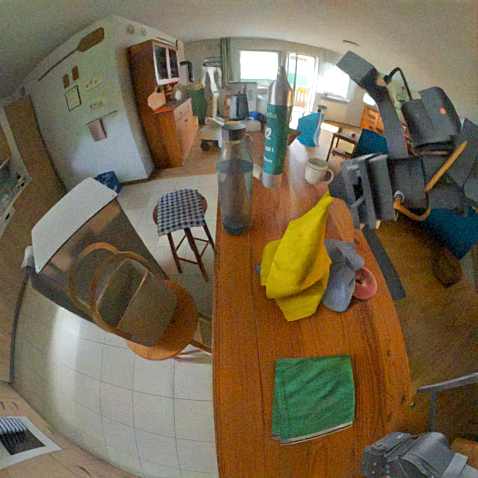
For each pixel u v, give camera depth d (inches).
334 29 36.89
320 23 34.48
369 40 31.27
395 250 57.82
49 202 65.15
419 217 4.32
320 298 13.86
